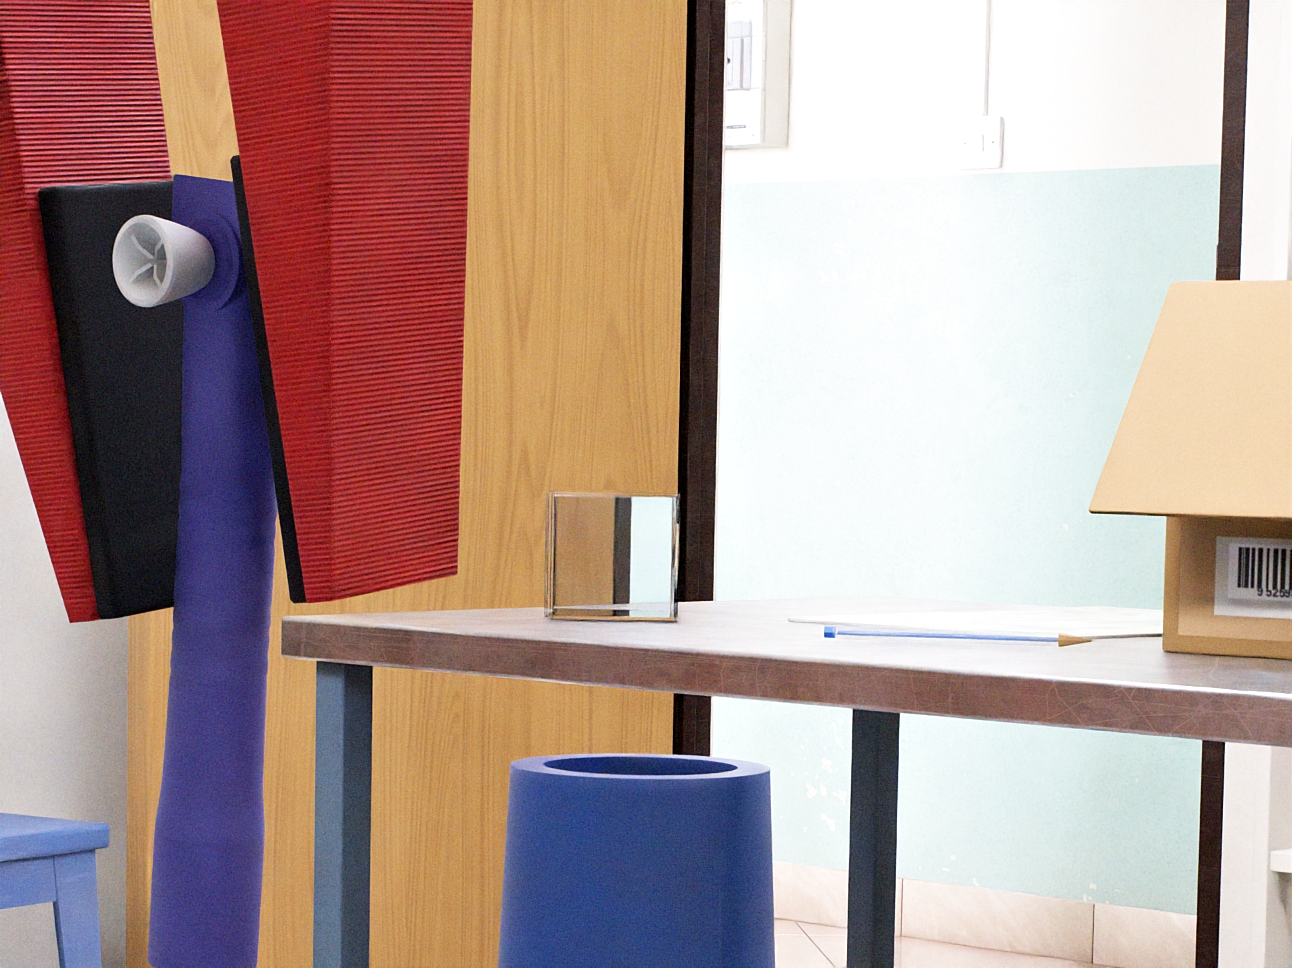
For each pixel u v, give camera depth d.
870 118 6.200
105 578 0.267
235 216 0.262
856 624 2.150
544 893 0.163
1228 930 4.037
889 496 6.210
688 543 4.624
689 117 4.584
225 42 0.252
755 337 6.400
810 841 6.367
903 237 6.163
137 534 0.270
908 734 6.205
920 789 6.193
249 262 0.256
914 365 6.160
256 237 0.254
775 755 6.413
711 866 0.162
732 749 6.482
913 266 6.151
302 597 0.258
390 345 0.258
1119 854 5.917
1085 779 5.956
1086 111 5.894
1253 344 1.886
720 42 4.621
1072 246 5.925
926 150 6.121
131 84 0.275
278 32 0.250
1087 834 5.959
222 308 0.264
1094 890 5.954
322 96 0.249
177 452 0.274
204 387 0.265
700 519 4.655
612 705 4.495
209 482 0.266
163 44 3.920
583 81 4.383
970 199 6.063
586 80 4.387
